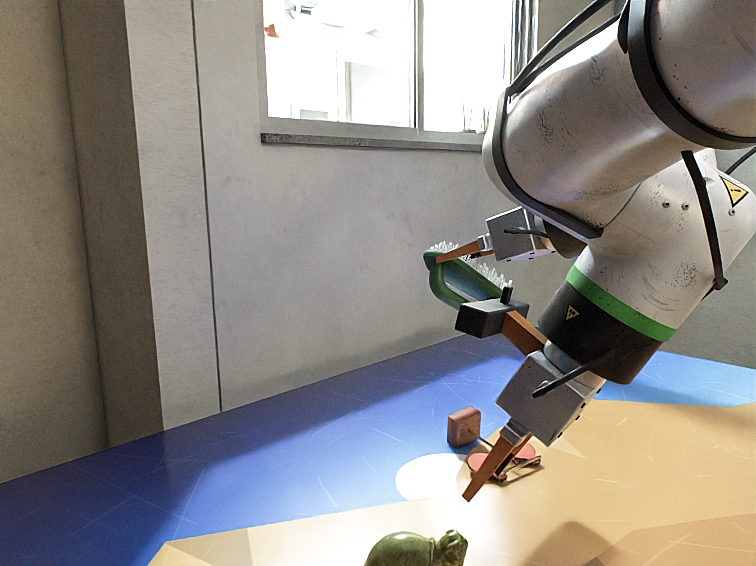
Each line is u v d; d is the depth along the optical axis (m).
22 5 1.266
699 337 2.295
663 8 0.242
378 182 1.546
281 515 0.780
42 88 1.313
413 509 0.789
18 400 1.359
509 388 0.523
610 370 0.483
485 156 0.479
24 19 1.272
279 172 1.322
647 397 1.177
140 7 1.064
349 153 1.462
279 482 0.866
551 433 0.503
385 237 1.591
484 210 1.901
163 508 0.801
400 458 0.935
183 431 1.049
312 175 1.389
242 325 1.304
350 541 0.721
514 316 0.561
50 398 1.408
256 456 0.949
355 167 1.482
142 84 1.084
